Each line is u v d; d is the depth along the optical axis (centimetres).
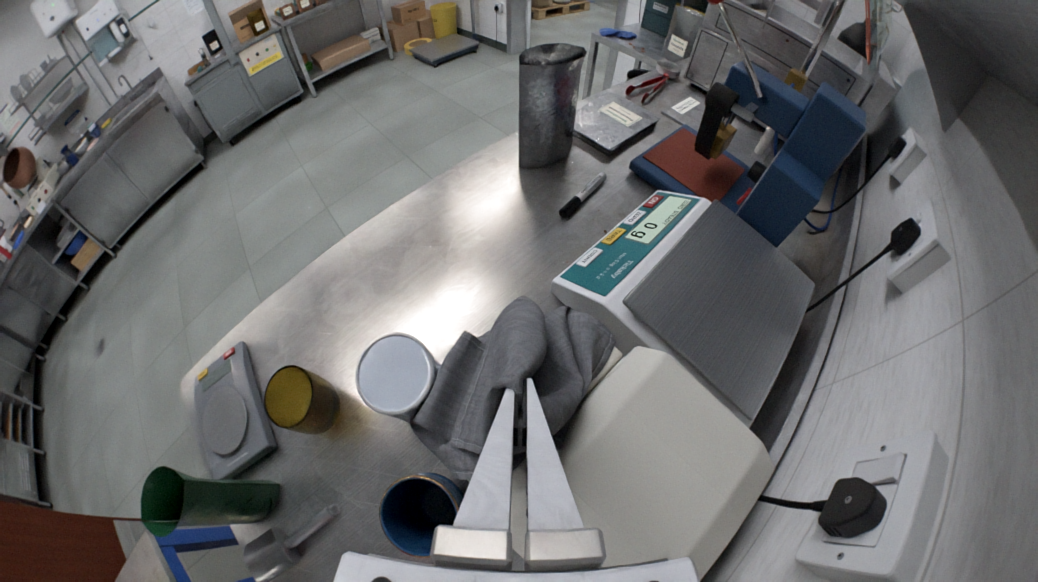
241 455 31.4
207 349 125.0
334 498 32.9
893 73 72.4
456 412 29.5
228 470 30.0
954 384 13.0
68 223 102.1
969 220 17.7
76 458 68.7
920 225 24.4
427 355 30.5
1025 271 8.2
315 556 28.6
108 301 129.3
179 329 128.0
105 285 135.5
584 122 66.7
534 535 8.1
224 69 158.6
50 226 88.6
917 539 8.0
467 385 31.0
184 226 165.2
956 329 15.3
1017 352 7.4
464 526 8.5
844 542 12.3
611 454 22.9
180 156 167.0
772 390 41.6
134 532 58.5
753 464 22.3
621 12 172.4
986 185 15.3
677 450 23.0
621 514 20.7
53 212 91.2
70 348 103.3
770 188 41.2
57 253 92.0
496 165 61.5
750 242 41.6
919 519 8.6
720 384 31.8
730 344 34.1
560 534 8.2
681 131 65.7
